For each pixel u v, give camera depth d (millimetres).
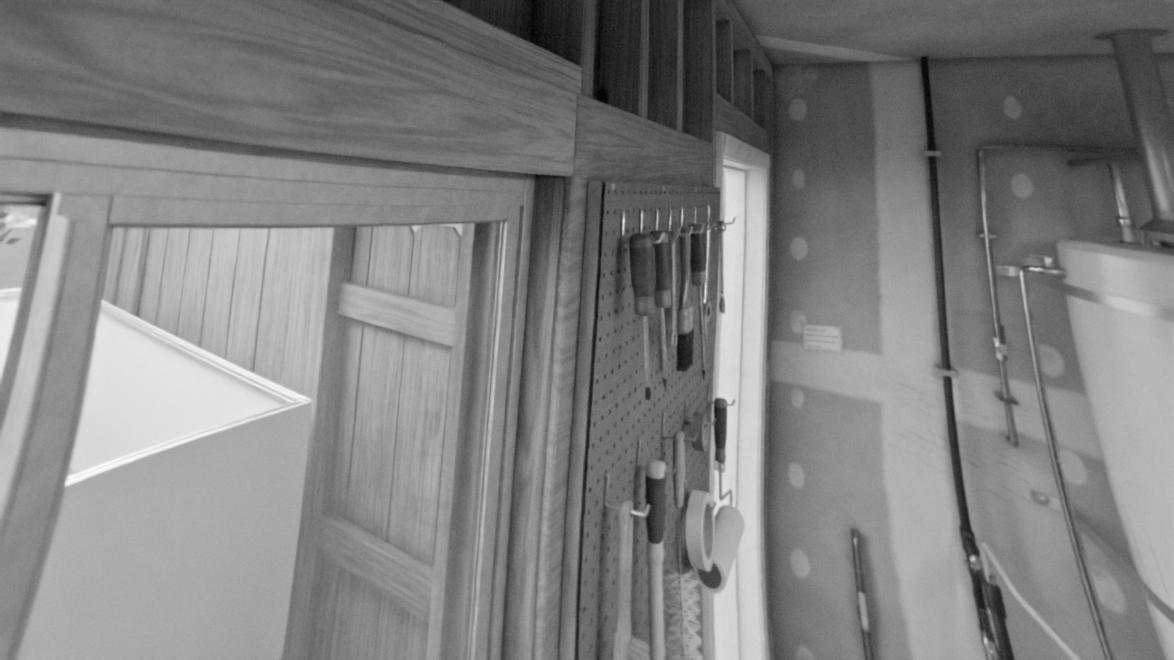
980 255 2002
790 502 2102
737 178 2210
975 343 1945
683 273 891
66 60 245
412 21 478
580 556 611
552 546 595
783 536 2085
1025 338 1881
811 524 2052
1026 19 1653
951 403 1887
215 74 311
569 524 620
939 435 1932
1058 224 1910
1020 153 2014
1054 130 1978
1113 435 1489
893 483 1963
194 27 302
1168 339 1393
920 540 1893
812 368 2190
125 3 270
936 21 1756
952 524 1863
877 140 2286
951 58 2205
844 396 2107
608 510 674
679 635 794
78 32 250
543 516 599
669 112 1163
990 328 1934
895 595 1894
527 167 598
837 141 2368
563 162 670
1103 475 1732
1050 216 1926
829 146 2380
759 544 1849
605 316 692
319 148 372
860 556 1922
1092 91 1949
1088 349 1553
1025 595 1758
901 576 1897
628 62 986
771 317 2306
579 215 699
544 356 650
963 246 2036
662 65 1195
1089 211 1878
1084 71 1974
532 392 645
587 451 641
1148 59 1643
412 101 453
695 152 1215
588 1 793
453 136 495
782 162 2465
